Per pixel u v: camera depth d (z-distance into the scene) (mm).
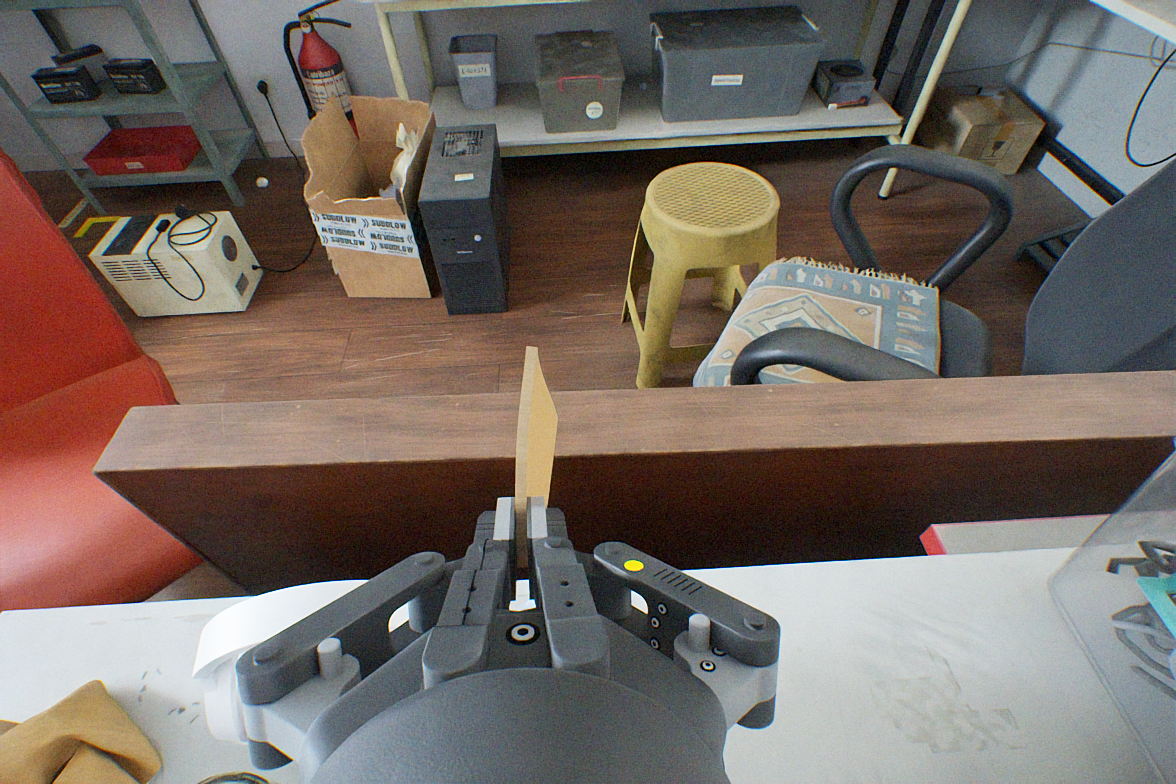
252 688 121
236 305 1827
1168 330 612
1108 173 1951
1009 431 498
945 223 2031
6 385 973
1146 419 501
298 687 127
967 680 419
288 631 135
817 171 2285
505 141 1956
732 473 528
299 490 540
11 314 928
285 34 2036
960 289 1805
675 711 110
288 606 308
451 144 1683
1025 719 402
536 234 2076
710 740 105
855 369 708
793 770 387
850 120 1963
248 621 307
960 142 2148
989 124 2075
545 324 1769
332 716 110
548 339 1726
